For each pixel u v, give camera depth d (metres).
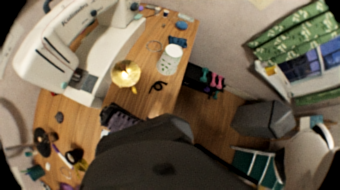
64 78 0.124
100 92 0.254
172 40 0.404
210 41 0.698
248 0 0.265
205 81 0.935
